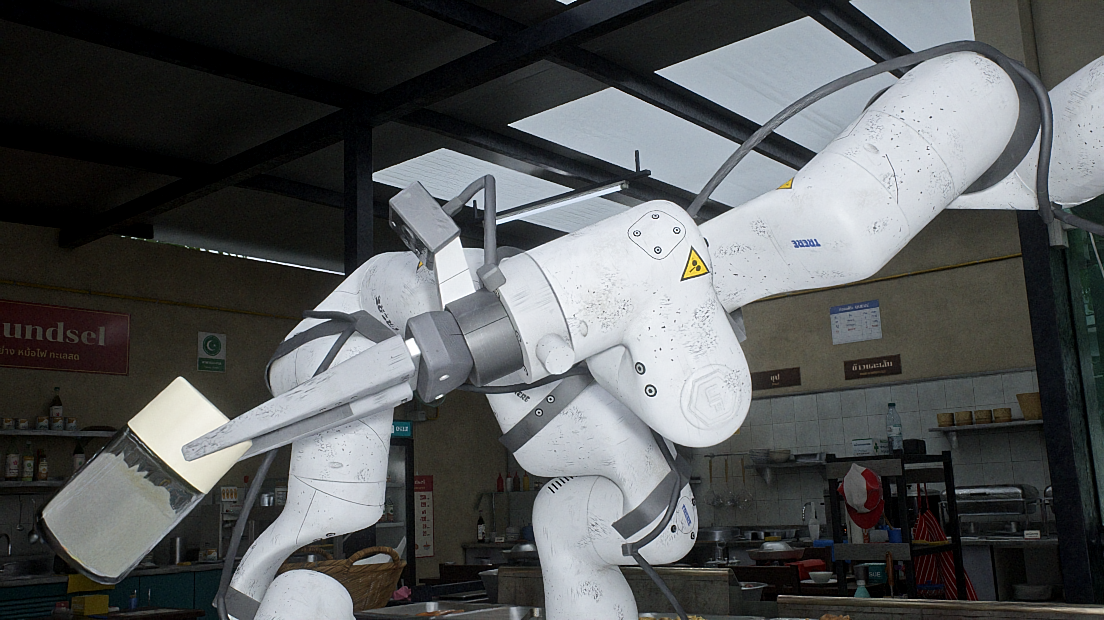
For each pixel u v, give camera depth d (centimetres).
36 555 664.5
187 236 786.1
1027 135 68.9
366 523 88.6
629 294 60.9
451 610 298.4
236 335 801.5
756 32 478.2
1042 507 676.9
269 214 737.2
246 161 563.3
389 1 423.1
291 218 749.5
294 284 850.4
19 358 674.9
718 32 476.6
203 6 415.1
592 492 103.1
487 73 450.5
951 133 65.8
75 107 512.8
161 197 620.4
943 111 66.0
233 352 797.2
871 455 466.9
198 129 557.7
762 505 825.5
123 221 651.6
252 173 569.9
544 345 59.0
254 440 61.4
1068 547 315.9
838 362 797.9
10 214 674.4
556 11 444.4
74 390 699.4
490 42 471.8
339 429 87.0
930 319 754.9
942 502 686.3
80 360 705.3
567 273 60.3
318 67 485.6
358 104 503.3
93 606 504.1
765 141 615.8
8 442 662.2
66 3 403.9
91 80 480.8
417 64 491.0
